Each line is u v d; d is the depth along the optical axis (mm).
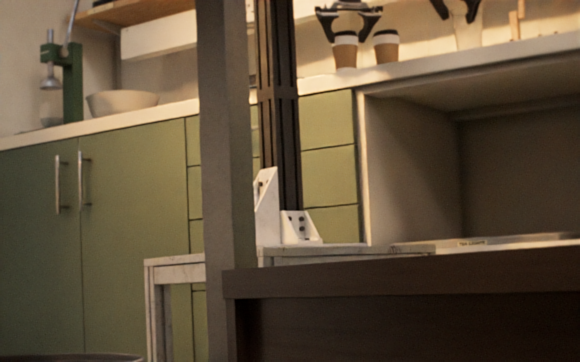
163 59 3235
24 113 2988
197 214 2375
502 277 392
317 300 528
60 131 2673
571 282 360
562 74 2078
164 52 2998
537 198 2446
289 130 1854
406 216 2270
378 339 482
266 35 1863
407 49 2700
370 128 2151
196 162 2382
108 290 2546
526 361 396
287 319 554
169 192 2430
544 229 2433
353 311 500
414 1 2690
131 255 2501
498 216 2507
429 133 2418
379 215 2155
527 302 396
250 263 965
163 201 2441
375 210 2140
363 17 2196
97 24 3130
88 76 3242
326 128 2164
